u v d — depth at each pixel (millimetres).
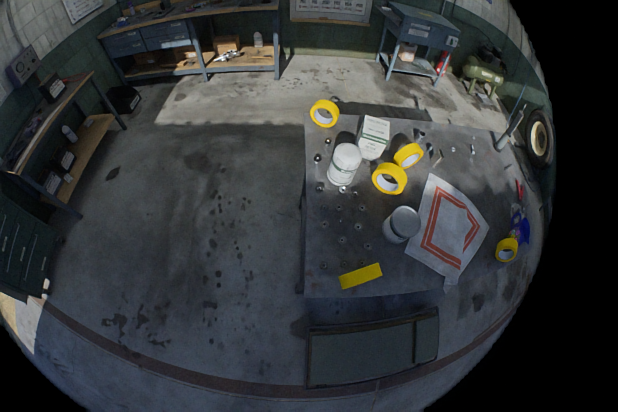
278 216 1539
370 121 699
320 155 793
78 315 1128
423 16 1700
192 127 2156
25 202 1376
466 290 986
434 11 1880
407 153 643
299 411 748
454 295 999
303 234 1236
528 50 915
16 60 1022
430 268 508
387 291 498
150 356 1003
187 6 2085
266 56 2458
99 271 1355
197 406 793
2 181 1112
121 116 2425
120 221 1604
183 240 1486
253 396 846
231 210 1599
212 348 1049
